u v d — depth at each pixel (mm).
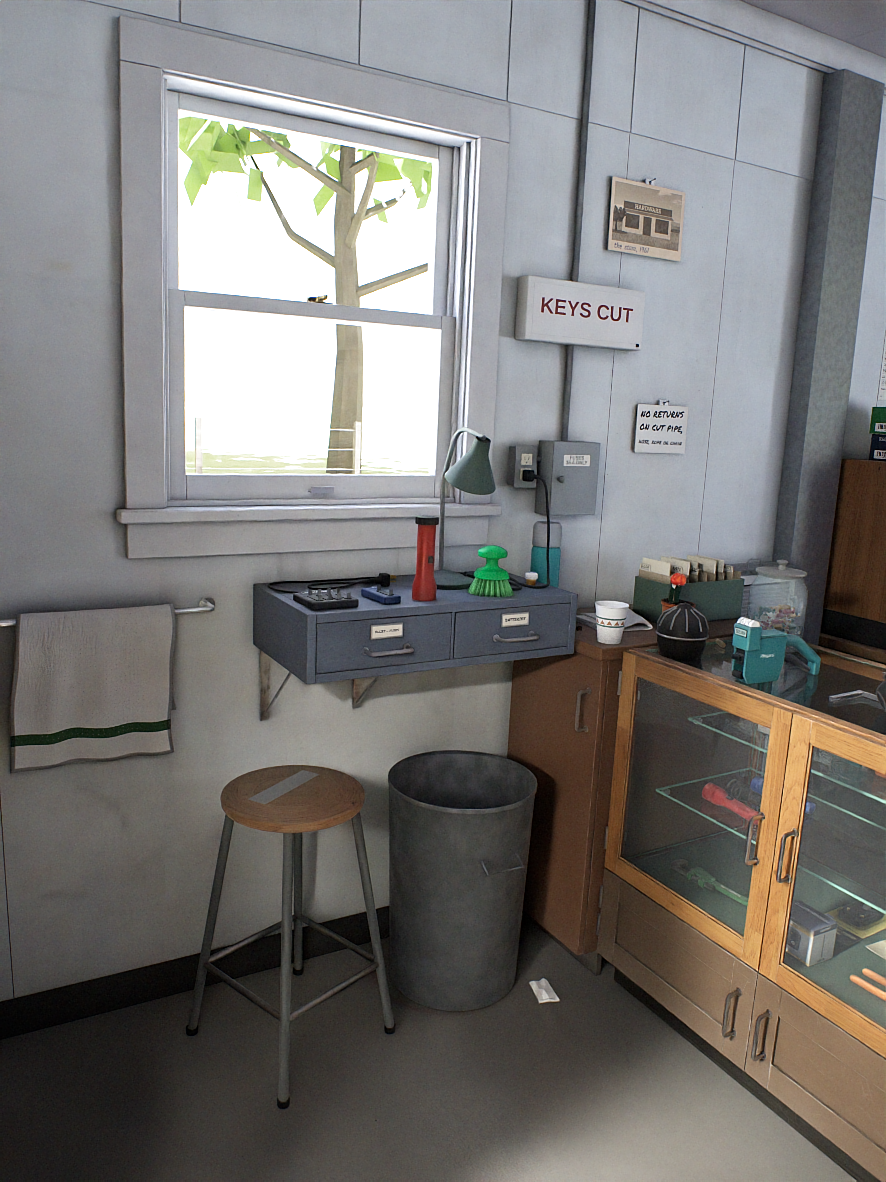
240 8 1881
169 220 1976
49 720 1893
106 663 1927
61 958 2087
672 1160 1795
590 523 2618
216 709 2161
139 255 1866
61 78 1747
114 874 2112
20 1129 1795
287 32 1938
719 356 2743
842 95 2689
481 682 2533
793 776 1759
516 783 2399
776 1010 1825
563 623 2181
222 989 2277
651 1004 2262
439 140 2221
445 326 2304
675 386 2679
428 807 2123
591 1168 1768
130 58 1784
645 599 2502
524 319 2327
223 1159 1751
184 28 1838
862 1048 1652
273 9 1914
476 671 2518
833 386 2910
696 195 2582
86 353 1868
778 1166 1786
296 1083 1966
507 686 2581
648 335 2592
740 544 2946
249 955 2330
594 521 2624
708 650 2292
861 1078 1665
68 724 1927
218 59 1866
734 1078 2028
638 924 2196
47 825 2013
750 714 1845
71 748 1942
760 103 2632
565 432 2490
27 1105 1860
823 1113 1735
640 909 2175
